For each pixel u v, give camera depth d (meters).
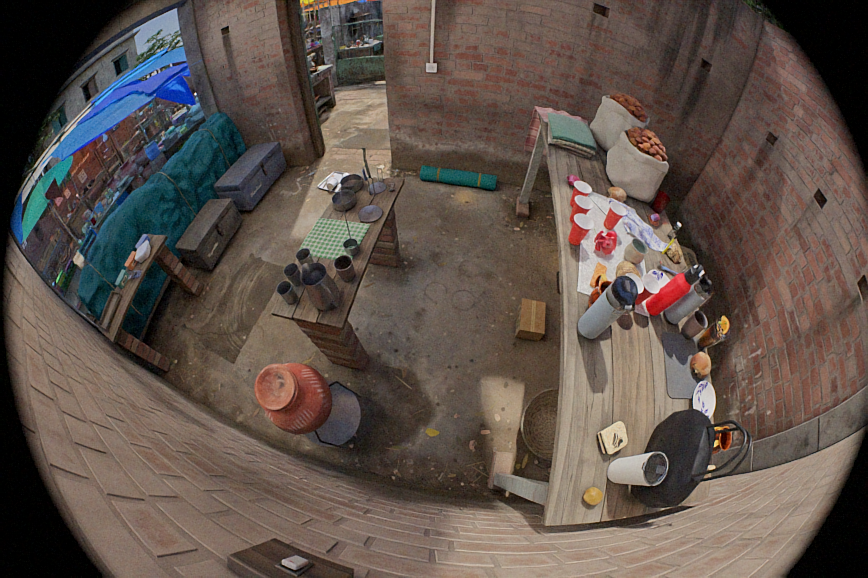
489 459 1.520
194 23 0.892
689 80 1.161
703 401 0.704
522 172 2.589
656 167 1.022
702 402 0.703
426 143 2.492
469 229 2.384
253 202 2.379
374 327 1.915
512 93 1.891
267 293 2.002
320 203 2.515
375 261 2.133
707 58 0.871
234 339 1.793
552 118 1.433
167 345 1.700
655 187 1.116
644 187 1.121
